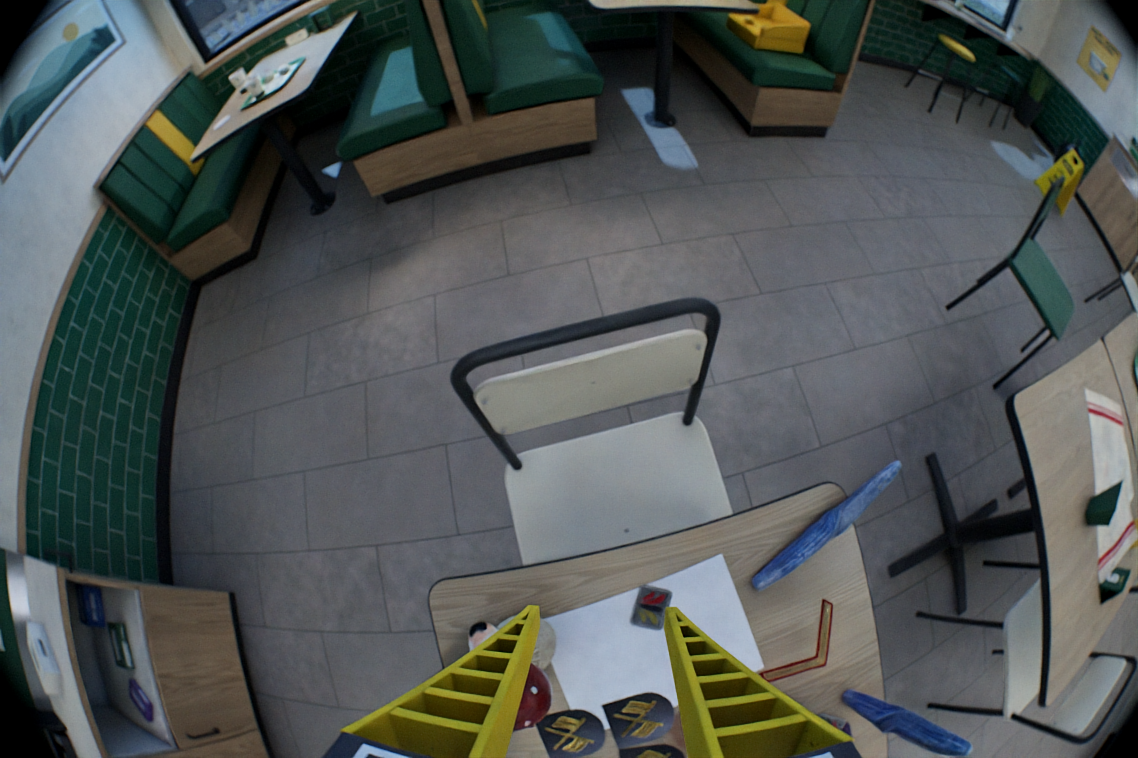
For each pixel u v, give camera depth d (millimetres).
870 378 1340
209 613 945
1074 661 261
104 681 490
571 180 1785
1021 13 1112
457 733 69
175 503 1335
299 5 1420
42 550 471
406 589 1194
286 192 2029
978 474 1142
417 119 1436
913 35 1938
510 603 502
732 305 1489
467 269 1635
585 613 491
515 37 1638
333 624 1147
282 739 937
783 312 1464
